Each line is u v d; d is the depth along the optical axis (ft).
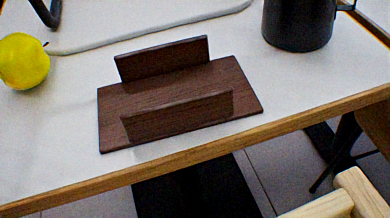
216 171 3.809
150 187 3.741
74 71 1.485
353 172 1.073
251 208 3.443
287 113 1.184
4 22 1.939
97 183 1.070
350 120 3.149
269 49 1.453
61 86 1.420
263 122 1.166
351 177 1.061
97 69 1.476
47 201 1.056
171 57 1.316
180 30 1.626
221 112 1.131
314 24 1.293
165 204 3.574
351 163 3.682
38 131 1.243
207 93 1.061
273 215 3.414
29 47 1.271
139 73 1.332
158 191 3.696
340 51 1.401
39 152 1.168
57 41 1.615
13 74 1.260
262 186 3.677
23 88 1.345
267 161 3.893
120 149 1.137
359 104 1.247
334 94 1.226
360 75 1.285
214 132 1.157
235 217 3.391
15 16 1.976
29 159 1.149
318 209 1.005
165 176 3.827
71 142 1.187
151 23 1.628
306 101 1.215
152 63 1.313
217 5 1.689
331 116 1.239
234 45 1.496
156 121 1.080
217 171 3.807
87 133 1.211
